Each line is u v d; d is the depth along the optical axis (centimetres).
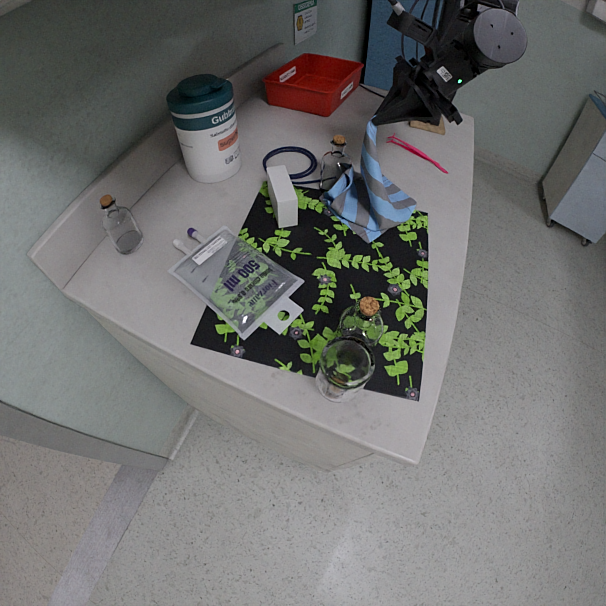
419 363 37.7
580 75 110.4
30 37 25.0
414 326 40.2
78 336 56.0
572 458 99.6
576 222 147.6
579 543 79.7
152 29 40.9
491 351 129.2
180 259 47.9
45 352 49.1
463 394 121.2
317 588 89.7
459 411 117.9
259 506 106.3
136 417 85.9
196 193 55.2
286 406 36.5
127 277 46.9
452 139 62.3
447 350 38.4
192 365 39.8
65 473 112.3
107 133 44.6
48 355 49.9
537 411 113.0
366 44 154.2
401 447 33.2
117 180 48.7
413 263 45.1
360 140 61.5
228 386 39.7
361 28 134.8
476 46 22.9
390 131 63.4
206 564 95.7
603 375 115.6
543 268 150.1
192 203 53.9
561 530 85.1
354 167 56.8
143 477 112.3
